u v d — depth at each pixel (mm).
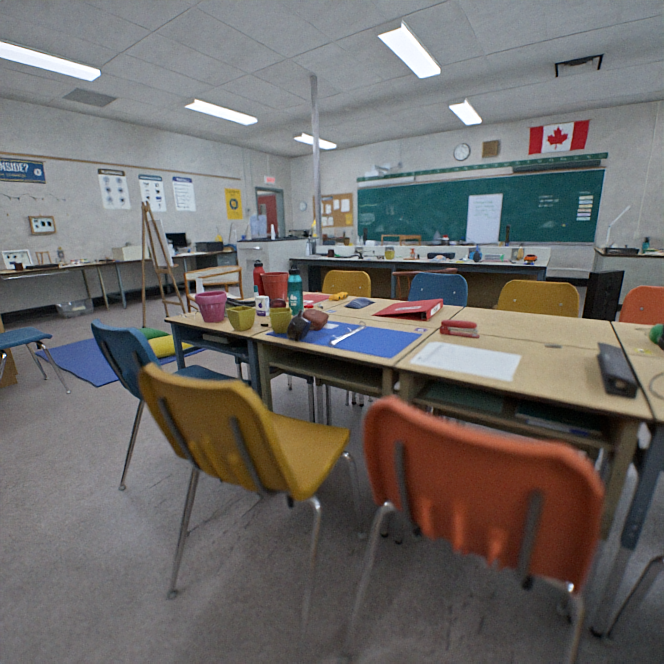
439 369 974
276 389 2456
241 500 1438
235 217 7712
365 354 1108
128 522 1329
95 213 5366
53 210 4894
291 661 873
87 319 4716
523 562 566
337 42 3393
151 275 6283
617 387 799
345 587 1067
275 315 1302
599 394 798
